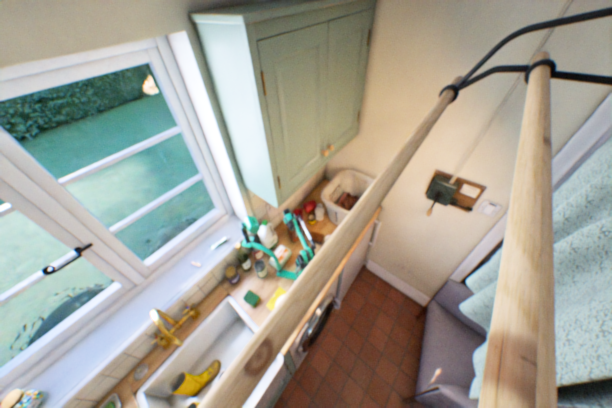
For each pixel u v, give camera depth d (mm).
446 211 1413
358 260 1967
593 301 196
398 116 1291
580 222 273
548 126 223
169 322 1106
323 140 1184
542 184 165
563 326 211
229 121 937
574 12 724
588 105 807
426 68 1075
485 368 102
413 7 985
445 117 1133
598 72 755
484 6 846
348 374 1757
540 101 262
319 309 1471
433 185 1301
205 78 839
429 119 364
